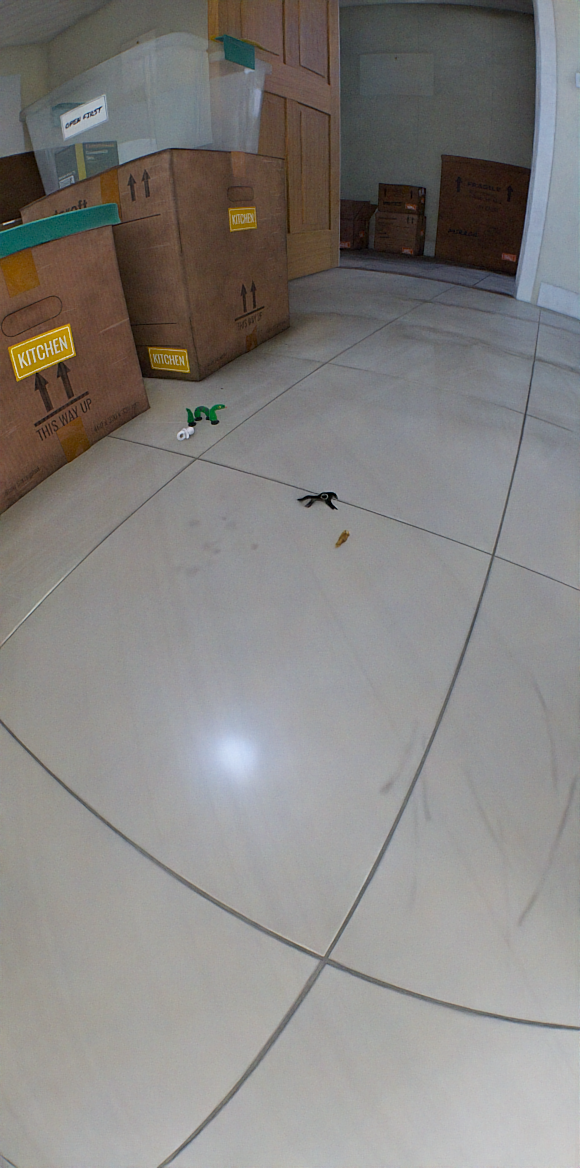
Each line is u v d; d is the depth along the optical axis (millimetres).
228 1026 167
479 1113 104
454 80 1208
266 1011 176
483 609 377
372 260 2004
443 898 224
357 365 756
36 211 492
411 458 536
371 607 381
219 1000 180
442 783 278
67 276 397
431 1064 143
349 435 574
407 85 1368
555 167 889
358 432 579
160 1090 124
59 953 187
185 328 638
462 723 307
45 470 527
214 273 612
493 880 228
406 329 945
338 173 1303
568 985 165
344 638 360
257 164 541
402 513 464
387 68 1280
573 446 581
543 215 1083
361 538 438
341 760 293
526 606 378
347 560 418
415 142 1758
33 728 301
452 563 414
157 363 718
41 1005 154
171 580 405
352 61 1291
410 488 493
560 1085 105
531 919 205
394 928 213
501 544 432
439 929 210
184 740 302
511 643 352
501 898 219
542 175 941
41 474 523
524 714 308
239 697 326
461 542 436
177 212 466
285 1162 84
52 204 476
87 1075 121
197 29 667
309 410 626
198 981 188
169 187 429
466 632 361
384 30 962
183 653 352
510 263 2117
